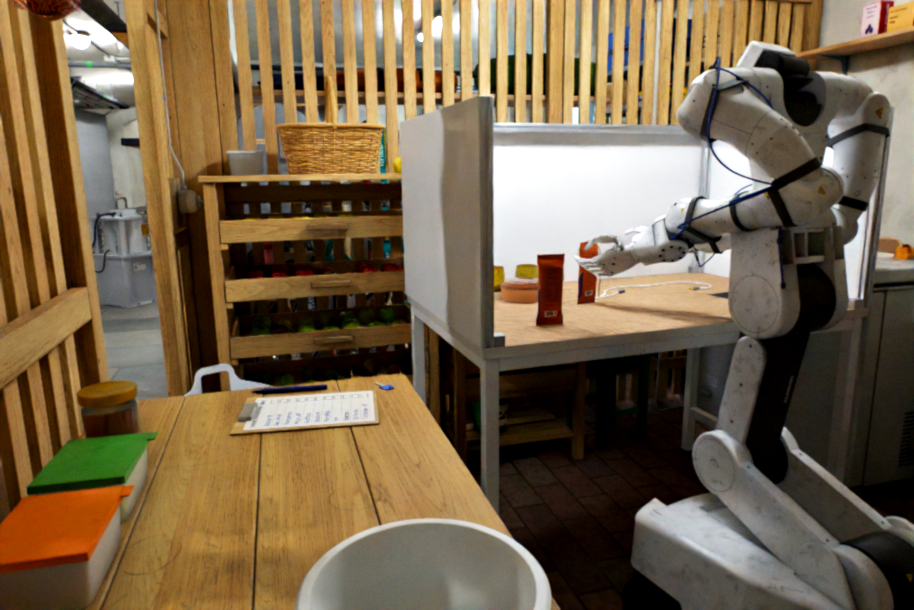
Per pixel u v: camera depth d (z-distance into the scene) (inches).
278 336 88.22
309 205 134.68
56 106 42.49
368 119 102.96
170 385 82.26
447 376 105.61
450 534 22.73
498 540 21.80
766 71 50.80
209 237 83.42
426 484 32.56
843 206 56.46
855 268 75.46
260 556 26.60
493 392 60.80
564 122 112.45
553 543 81.41
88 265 45.53
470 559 22.44
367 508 30.30
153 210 77.80
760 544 60.39
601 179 93.15
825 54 115.20
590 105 114.18
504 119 109.30
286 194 99.58
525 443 111.72
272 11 160.33
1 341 30.80
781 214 47.05
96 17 127.28
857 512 53.58
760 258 52.70
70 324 40.92
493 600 21.73
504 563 21.51
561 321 67.79
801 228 52.85
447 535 22.75
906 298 87.52
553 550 79.87
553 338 62.31
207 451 36.85
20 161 37.43
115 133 357.59
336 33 186.46
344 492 31.86
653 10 113.15
